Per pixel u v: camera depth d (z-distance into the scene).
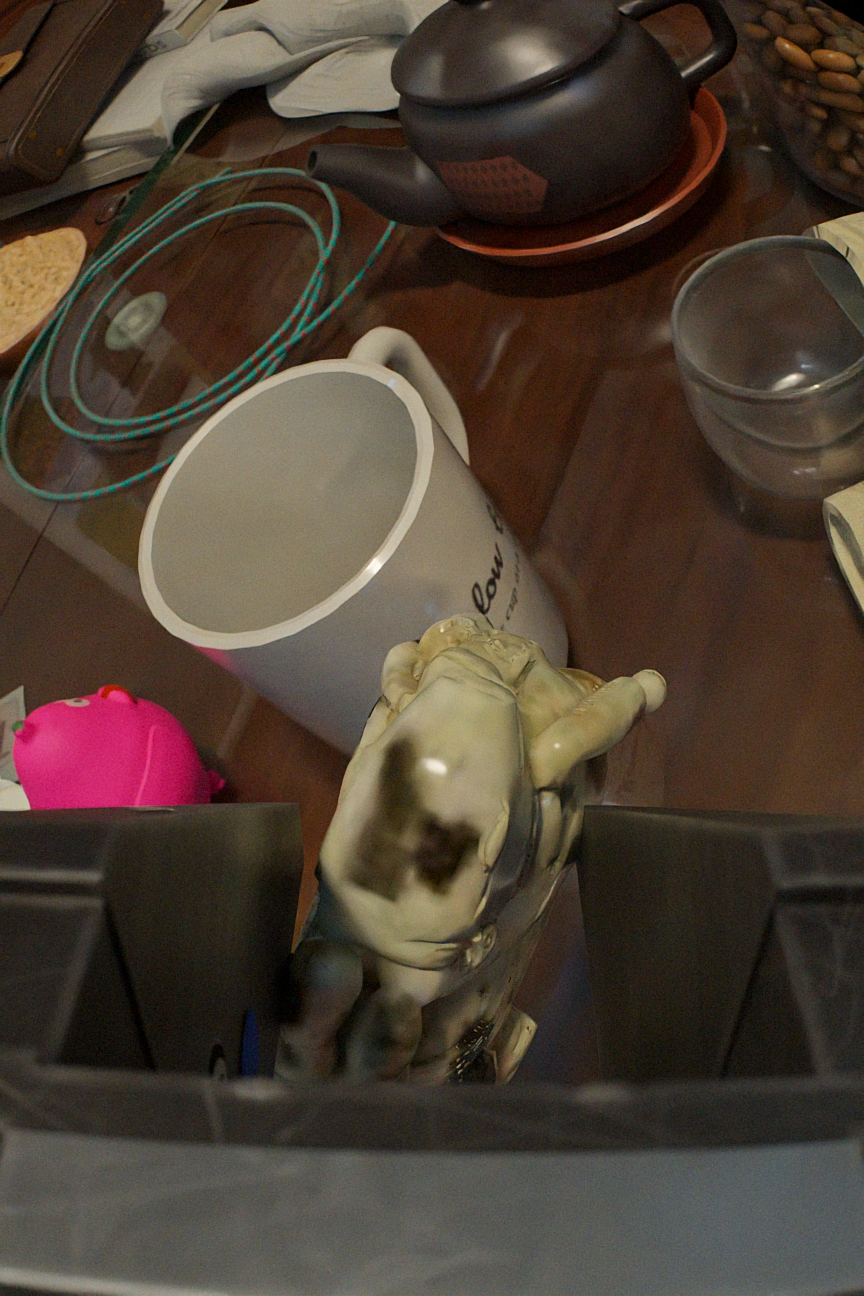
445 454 0.258
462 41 0.329
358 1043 0.141
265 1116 0.050
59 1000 0.060
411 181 0.381
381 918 0.135
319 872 0.141
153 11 0.877
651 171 0.359
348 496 0.326
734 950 0.073
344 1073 0.145
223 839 0.103
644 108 0.337
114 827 0.069
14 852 0.067
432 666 0.136
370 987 0.161
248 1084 0.052
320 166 0.371
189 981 0.088
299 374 0.281
